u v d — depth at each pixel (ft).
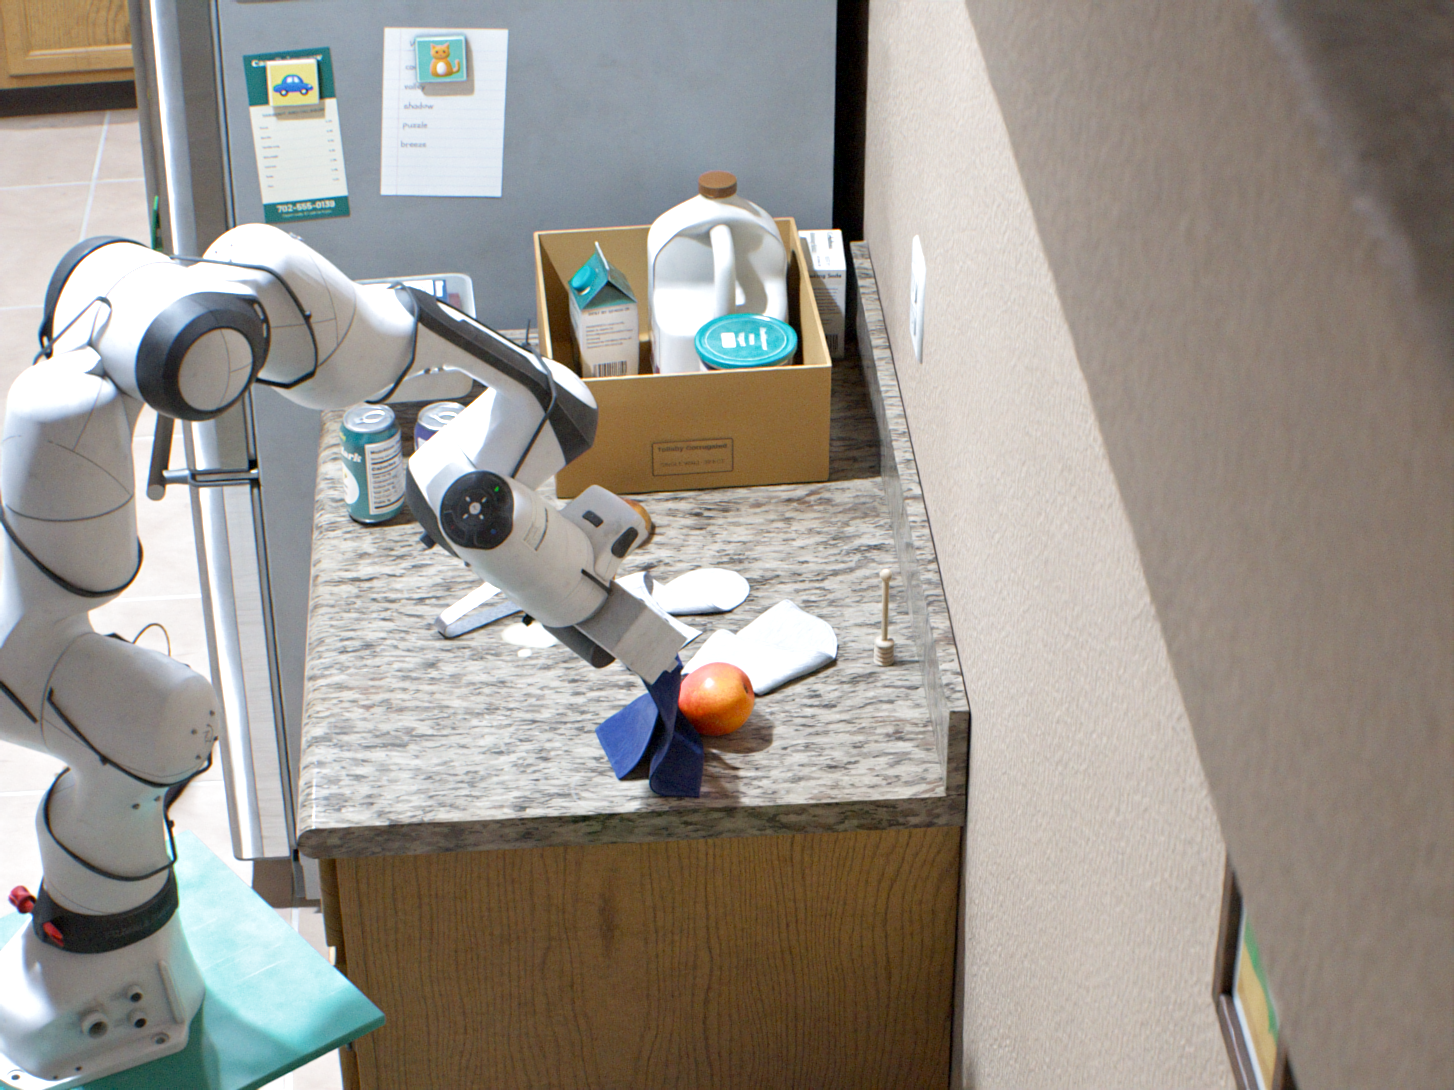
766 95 12.162
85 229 19.337
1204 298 3.705
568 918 10.562
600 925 10.596
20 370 18.016
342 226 12.289
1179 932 6.951
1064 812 8.430
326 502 11.586
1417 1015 2.945
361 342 8.703
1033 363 8.546
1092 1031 8.161
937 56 10.157
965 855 10.502
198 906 9.803
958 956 10.821
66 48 19.980
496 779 10.360
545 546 9.183
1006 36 5.087
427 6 11.755
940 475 10.640
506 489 9.071
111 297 8.251
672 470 11.621
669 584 11.217
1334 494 3.151
